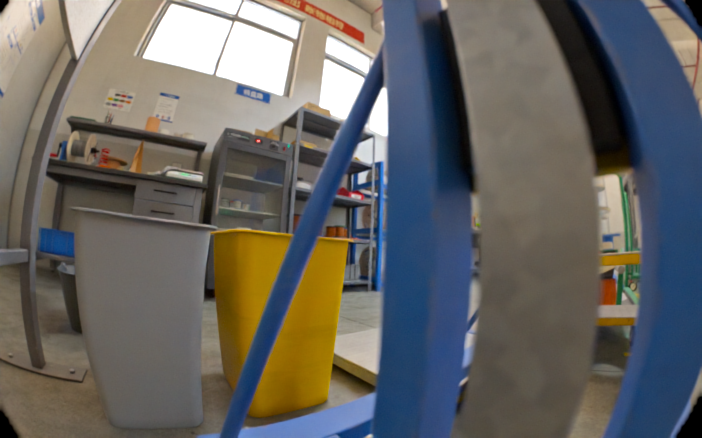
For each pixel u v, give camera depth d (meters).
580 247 0.080
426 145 0.151
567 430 0.061
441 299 0.140
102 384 0.281
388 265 0.164
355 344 0.892
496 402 0.093
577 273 0.079
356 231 3.232
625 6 0.050
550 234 0.092
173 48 2.209
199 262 0.436
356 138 0.207
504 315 0.102
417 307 0.141
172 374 0.374
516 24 0.105
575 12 0.098
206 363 0.711
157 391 0.348
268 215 2.216
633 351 0.066
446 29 0.174
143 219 0.373
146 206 1.464
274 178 2.481
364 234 3.448
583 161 0.082
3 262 0.208
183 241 0.418
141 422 0.310
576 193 0.084
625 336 0.672
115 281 0.333
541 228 0.095
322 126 2.909
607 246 1.385
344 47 3.782
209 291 1.999
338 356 0.779
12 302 0.476
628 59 0.058
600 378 0.459
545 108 0.096
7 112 0.725
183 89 2.171
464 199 0.166
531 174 0.101
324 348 0.588
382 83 0.209
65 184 1.389
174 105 2.114
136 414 0.308
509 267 0.105
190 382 0.393
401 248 0.157
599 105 0.089
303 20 3.241
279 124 2.835
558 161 0.091
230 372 0.578
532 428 0.074
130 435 0.273
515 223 0.106
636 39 0.052
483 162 0.122
